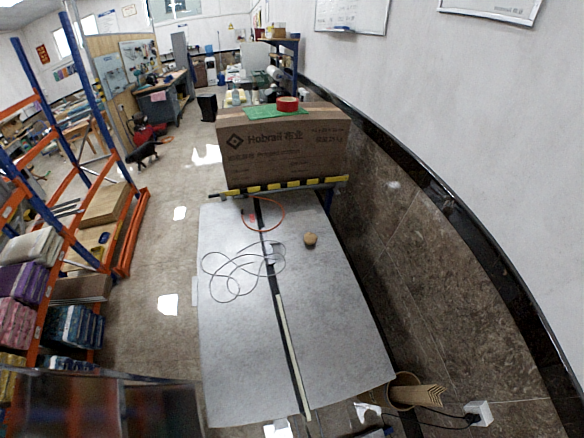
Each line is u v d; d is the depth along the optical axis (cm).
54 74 341.4
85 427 25.4
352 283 72.0
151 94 272.9
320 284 71.7
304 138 87.2
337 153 97.3
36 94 84.3
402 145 73.7
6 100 225.5
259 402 46.6
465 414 41.8
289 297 68.3
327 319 63.5
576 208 20.5
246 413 44.3
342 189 137.3
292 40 137.8
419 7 42.0
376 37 68.4
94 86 431.2
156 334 119.2
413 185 73.0
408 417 80.6
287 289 70.2
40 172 271.6
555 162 23.7
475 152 45.5
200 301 65.6
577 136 17.4
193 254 164.1
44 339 65.6
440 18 37.7
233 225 88.1
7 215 49.1
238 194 101.7
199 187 220.7
